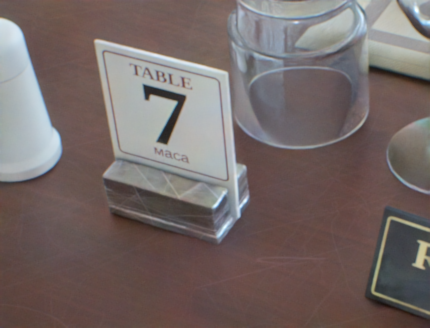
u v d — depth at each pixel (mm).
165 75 586
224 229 631
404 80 721
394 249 585
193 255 626
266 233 635
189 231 632
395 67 724
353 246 627
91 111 711
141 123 617
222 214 623
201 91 583
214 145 605
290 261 621
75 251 631
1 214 653
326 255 623
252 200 653
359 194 654
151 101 603
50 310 603
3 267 625
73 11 783
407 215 576
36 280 618
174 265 622
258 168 671
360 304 599
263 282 611
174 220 631
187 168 625
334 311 596
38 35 766
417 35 746
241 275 615
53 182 669
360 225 637
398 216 579
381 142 683
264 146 684
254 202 652
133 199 633
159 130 615
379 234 586
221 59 742
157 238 636
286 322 592
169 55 747
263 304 601
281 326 590
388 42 742
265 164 673
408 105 705
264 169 670
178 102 595
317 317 594
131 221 645
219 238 629
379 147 680
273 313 596
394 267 588
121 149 637
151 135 620
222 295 606
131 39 760
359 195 653
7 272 622
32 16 781
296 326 590
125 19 775
